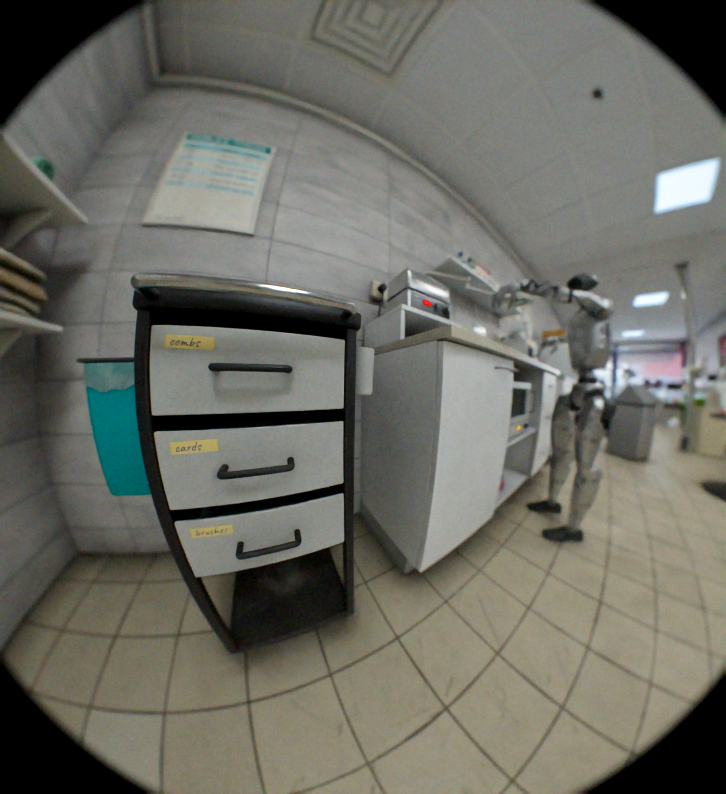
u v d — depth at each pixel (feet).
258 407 0.800
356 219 2.477
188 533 0.641
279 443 0.857
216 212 1.535
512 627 0.964
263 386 0.805
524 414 2.901
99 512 1.098
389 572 1.788
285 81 1.231
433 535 1.531
